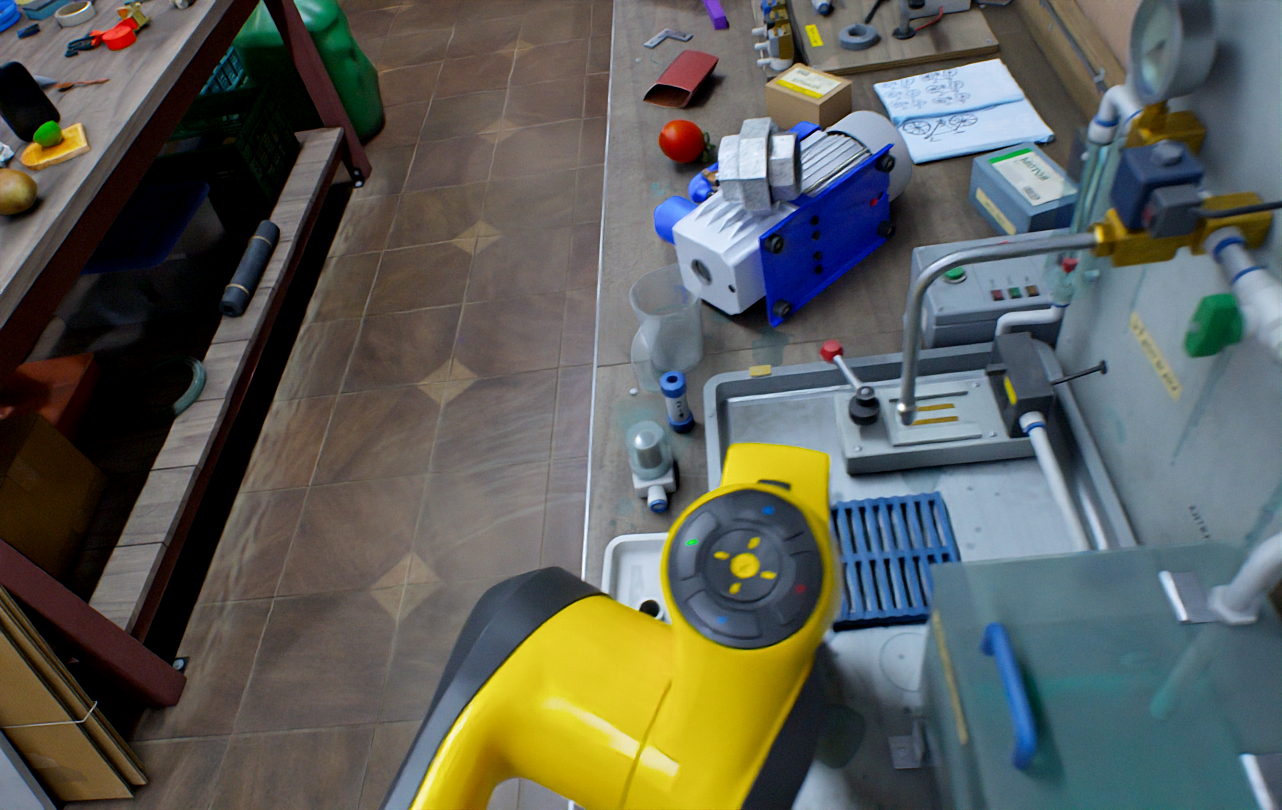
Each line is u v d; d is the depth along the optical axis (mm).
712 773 376
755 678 366
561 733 395
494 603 423
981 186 1033
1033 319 791
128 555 1705
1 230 1489
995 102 1183
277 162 2550
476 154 2864
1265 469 528
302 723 1632
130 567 1684
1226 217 450
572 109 2958
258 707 1668
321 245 2659
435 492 1949
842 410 849
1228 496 574
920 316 556
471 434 2047
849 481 832
